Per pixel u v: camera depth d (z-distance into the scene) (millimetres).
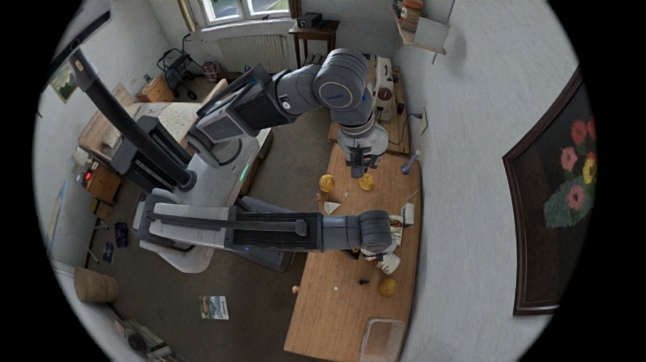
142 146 394
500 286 232
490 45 356
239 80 313
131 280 1241
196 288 1303
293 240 323
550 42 128
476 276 327
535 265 158
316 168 1889
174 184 623
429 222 693
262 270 1416
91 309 640
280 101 279
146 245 347
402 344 513
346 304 604
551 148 173
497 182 345
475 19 402
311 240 319
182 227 354
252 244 328
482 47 399
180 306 1192
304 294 632
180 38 2229
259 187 1807
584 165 88
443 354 283
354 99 221
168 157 500
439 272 507
